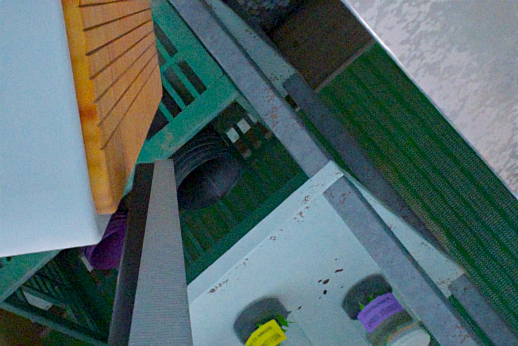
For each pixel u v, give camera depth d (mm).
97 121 99
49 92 96
